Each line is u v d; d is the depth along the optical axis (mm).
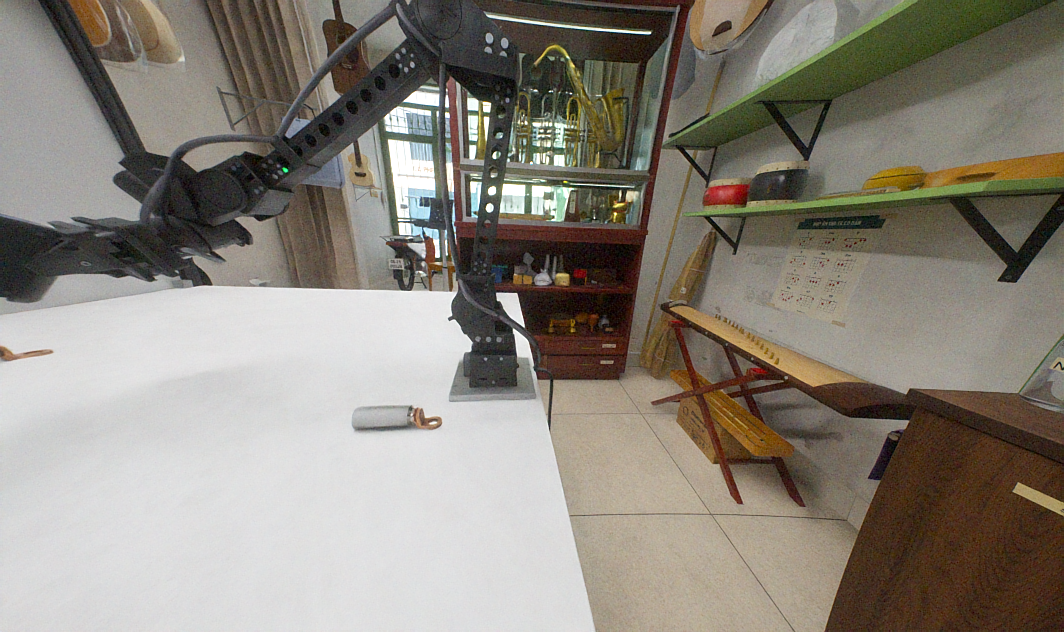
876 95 1172
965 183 794
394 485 362
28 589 294
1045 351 851
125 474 389
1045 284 853
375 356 684
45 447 435
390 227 5345
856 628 769
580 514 1130
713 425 1375
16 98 903
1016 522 560
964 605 618
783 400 1432
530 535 312
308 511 334
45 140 930
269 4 2407
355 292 1237
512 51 410
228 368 618
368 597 265
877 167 1142
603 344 1981
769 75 1216
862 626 758
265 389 549
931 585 649
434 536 309
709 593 941
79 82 1000
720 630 871
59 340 726
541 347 1949
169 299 1030
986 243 859
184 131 2204
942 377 985
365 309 1021
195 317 883
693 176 2130
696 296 2047
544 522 326
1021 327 877
